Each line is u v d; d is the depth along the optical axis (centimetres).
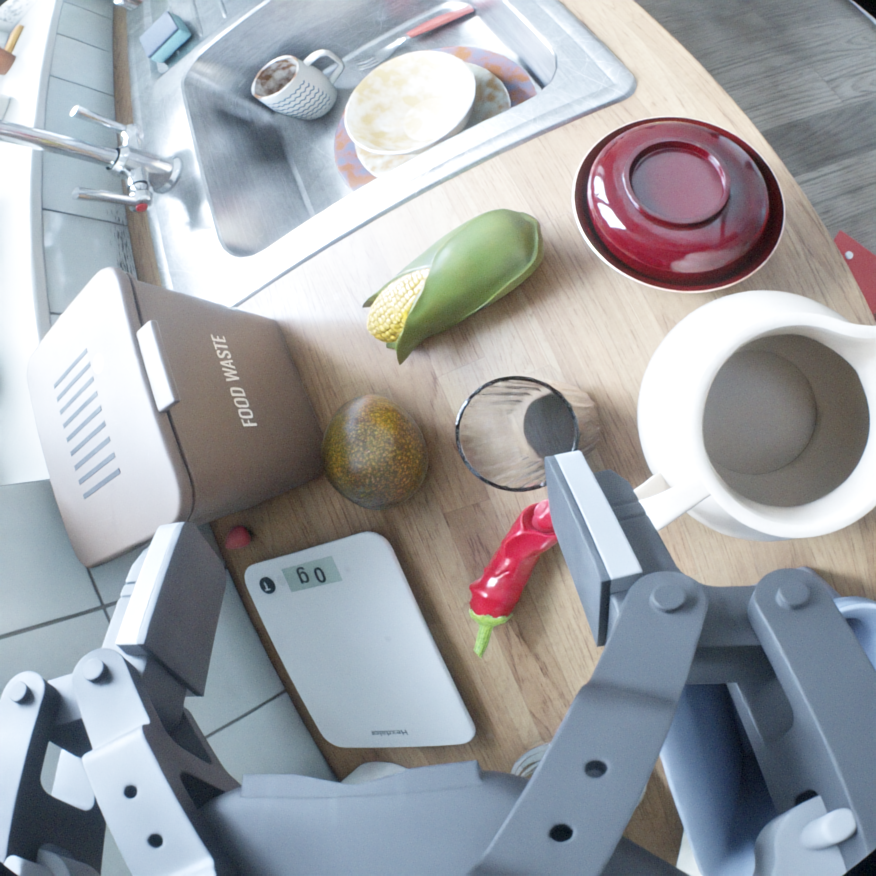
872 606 17.4
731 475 30.9
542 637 38.8
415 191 40.0
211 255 50.0
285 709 49.1
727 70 98.5
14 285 44.0
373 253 42.4
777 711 6.5
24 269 42.8
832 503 17.7
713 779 22.7
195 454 31.3
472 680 41.6
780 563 31.1
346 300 43.8
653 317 33.9
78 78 53.4
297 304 45.9
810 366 27.8
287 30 52.7
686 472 23.0
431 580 42.4
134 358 29.8
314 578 45.1
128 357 30.1
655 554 8.4
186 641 9.5
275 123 66.9
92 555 34.2
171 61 54.5
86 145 41.2
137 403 29.9
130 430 30.4
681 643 6.4
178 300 35.6
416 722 42.2
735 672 7.0
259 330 43.4
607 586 7.8
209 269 50.2
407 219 40.9
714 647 6.6
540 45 36.5
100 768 5.3
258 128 63.2
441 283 33.8
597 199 27.0
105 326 31.2
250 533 49.4
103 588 39.2
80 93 53.4
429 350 41.0
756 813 24.3
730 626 6.8
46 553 35.9
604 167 26.4
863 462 17.8
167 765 5.7
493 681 40.8
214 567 11.7
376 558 42.3
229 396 36.5
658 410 24.1
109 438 31.5
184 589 10.1
